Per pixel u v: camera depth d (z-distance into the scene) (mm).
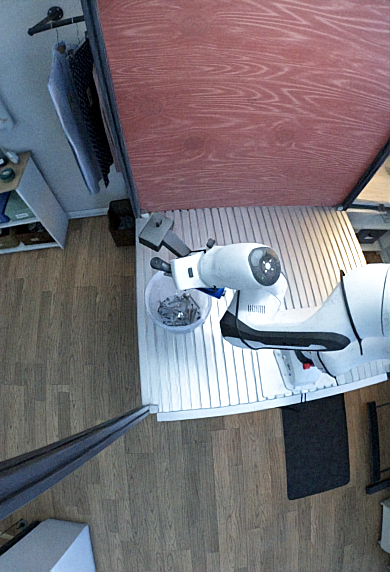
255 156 846
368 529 1212
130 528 1303
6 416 1553
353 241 1074
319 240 1069
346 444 1489
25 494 137
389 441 1471
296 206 1134
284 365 862
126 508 1360
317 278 1003
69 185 1799
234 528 1306
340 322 332
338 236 1079
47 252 2034
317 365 552
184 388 857
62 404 1610
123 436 1546
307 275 1021
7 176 1268
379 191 1294
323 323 351
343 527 1247
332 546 1192
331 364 516
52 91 660
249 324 460
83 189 1864
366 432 1513
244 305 481
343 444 1490
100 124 991
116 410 1609
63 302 1877
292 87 579
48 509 1319
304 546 1217
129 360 1731
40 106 1137
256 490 1408
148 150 790
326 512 1310
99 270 1971
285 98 617
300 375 786
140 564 1191
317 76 535
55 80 670
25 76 939
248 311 473
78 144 916
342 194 1053
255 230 1081
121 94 582
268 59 502
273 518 1323
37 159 1502
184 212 1112
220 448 1522
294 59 494
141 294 977
